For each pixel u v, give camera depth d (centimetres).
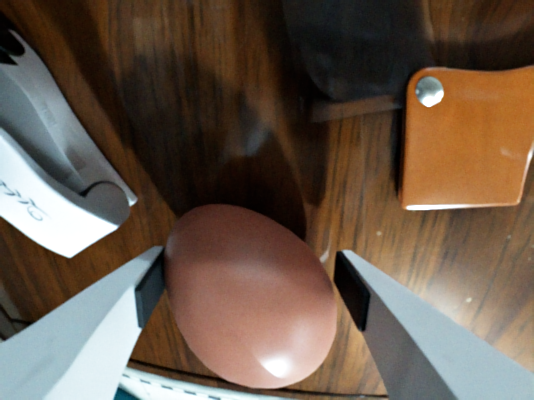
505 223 12.0
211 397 22.0
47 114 11.5
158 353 20.3
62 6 10.8
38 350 5.2
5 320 23.7
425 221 12.7
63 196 11.1
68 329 6.1
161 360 20.7
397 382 6.8
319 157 12.2
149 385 23.0
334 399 19.7
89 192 12.3
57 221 11.9
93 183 13.4
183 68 11.4
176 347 19.6
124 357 7.8
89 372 5.6
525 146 9.7
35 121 11.3
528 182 11.0
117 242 16.1
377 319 8.5
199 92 11.8
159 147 13.1
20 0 11.0
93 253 16.9
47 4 10.9
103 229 12.7
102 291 8.0
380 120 11.1
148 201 14.5
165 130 12.7
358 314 9.4
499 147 9.9
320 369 18.2
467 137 10.0
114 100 12.5
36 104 11.0
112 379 6.8
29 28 11.4
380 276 9.8
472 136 10.0
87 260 17.2
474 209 12.0
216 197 13.8
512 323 14.5
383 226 13.1
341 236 13.7
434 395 5.1
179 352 19.8
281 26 10.2
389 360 7.5
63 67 12.0
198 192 13.9
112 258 16.7
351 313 10.1
